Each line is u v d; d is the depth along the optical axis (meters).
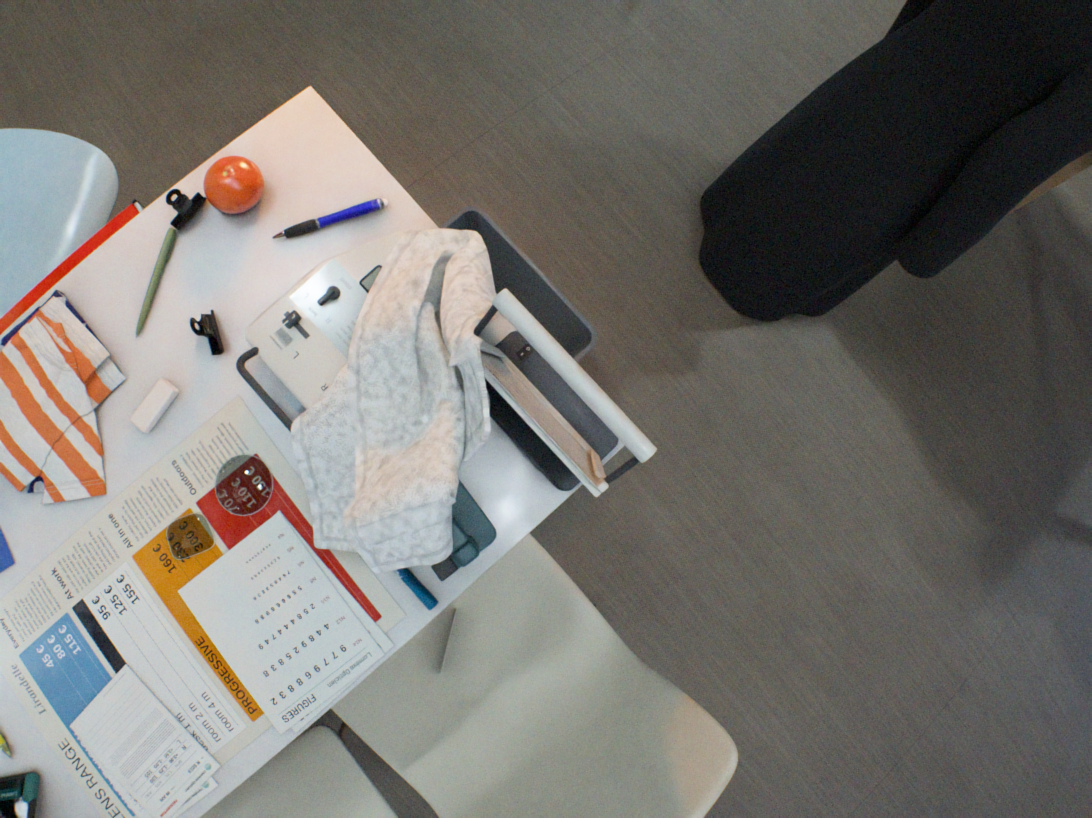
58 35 1.444
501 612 0.875
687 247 1.479
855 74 0.948
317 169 0.646
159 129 1.419
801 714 1.317
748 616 1.345
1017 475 1.462
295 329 0.560
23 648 0.537
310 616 0.569
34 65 1.424
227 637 0.558
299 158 0.647
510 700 0.851
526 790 0.753
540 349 0.400
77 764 0.523
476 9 1.547
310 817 0.801
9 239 0.833
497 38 1.535
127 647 0.549
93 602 0.553
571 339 1.225
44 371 0.561
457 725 0.841
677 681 1.309
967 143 0.750
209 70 1.457
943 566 1.403
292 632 0.565
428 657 0.857
